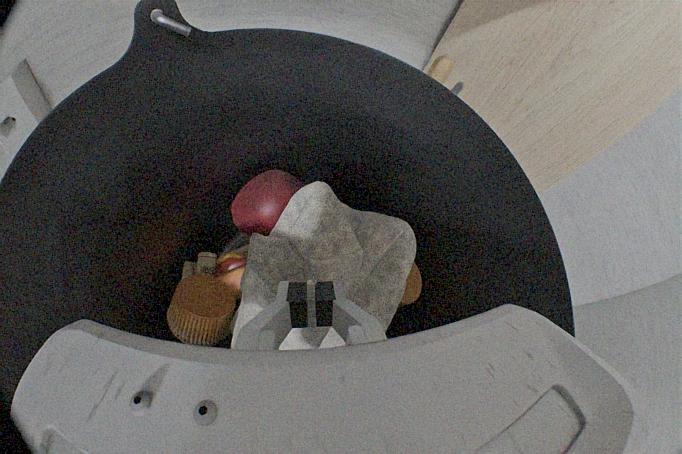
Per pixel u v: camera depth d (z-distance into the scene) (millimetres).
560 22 139
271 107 151
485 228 146
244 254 179
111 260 71
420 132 163
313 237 156
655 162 332
